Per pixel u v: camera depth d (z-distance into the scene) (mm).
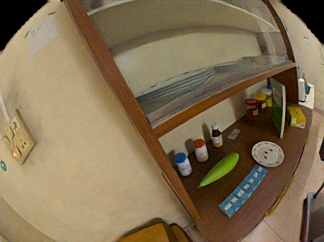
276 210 736
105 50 91
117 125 426
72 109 328
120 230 702
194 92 165
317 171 585
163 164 194
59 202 444
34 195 360
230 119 608
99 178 488
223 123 600
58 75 243
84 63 270
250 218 268
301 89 381
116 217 632
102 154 450
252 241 683
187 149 581
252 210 282
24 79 157
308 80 770
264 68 193
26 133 242
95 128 396
